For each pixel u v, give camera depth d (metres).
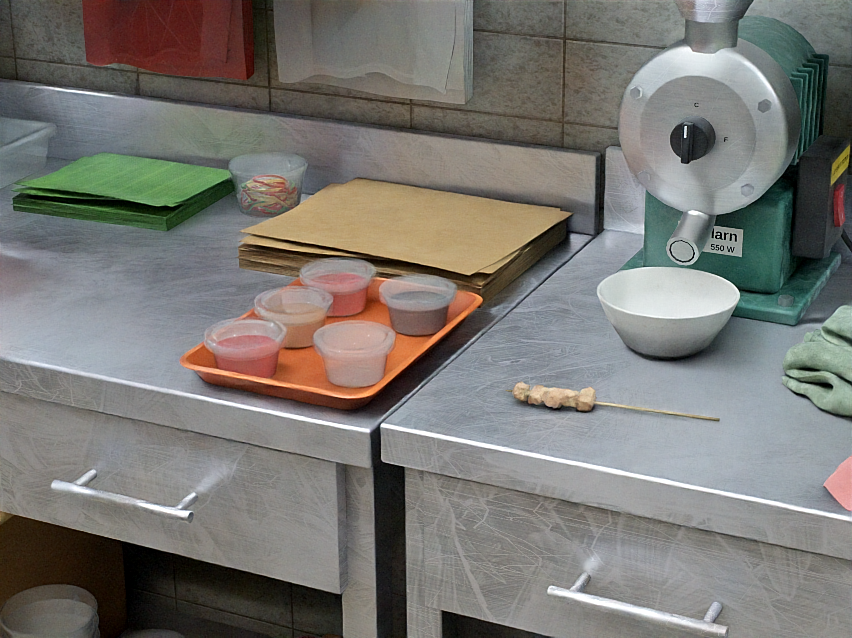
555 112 2.066
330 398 1.621
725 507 1.459
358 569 1.686
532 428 1.571
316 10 2.077
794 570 1.461
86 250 2.048
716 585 1.498
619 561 1.533
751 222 1.805
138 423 1.719
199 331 1.815
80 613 2.404
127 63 2.243
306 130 2.202
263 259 1.970
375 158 2.173
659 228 1.852
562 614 1.579
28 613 2.287
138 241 2.076
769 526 1.447
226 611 2.571
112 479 1.760
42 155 2.401
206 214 2.166
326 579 1.684
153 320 1.844
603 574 1.545
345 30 2.064
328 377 1.696
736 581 1.489
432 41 2.018
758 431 1.562
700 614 1.515
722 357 1.717
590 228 2.078
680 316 1.772
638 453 1.523
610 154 2.034
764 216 1.796
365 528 1.665
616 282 1.764
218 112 2.250
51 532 2.310
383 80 2.085
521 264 1.959
